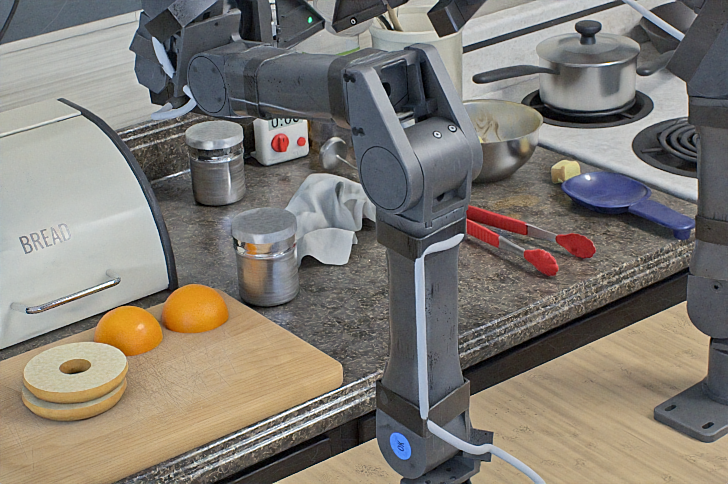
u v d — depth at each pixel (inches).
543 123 90.88
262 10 60.66
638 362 69.04
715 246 62.50
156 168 84.75
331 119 52.96
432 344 53.35
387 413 55.26
